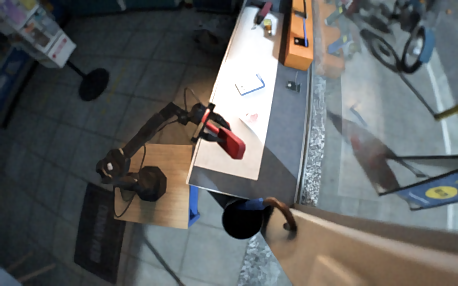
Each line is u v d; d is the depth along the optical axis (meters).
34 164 1.302
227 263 1.124
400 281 0.113
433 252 0.117
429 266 0.091
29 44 0.738
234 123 0.842
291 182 0.762
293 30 0.898
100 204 1.222
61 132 1.412
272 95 0.888
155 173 0.942
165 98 1.509
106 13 1.926
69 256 1.064
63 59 1.043
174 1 1.718
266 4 1.037
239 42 0.997
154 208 0.893
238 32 1.024
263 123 0.843
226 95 0.886
